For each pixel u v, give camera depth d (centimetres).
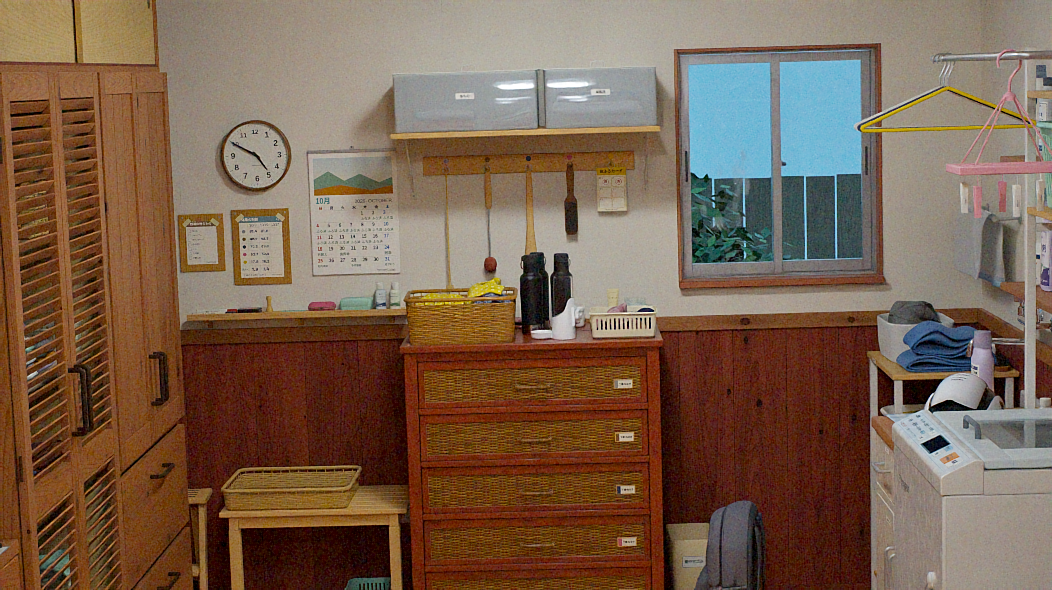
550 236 633.5
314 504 608.2
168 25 626.9
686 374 637.8
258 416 641.9
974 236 591.3
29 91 429.0
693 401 638.9
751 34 624.2
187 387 641.1
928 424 418.5
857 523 643.2
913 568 412.7
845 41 624.0
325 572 648.3
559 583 601.8
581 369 592.9
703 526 640.5
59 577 485.2
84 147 494.4
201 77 628.8
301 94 629.0
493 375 593.7
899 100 626.1
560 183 631.3
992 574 379.7
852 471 641.0
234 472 644.5
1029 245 432.8
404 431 641.7
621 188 627.7
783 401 638.4
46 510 433.4
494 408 593.5
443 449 596.8
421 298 601.1
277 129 626.9
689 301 635.5
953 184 629.2
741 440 640.3
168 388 550.4
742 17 623.5
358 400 640.7
